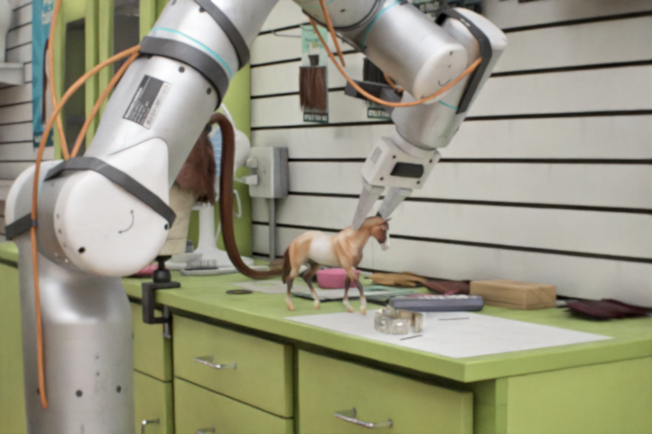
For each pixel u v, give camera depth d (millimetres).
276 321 1913
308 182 2787
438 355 1548
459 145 2287
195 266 2615
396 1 1731
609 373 1617
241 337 2091
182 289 2333
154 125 1269
